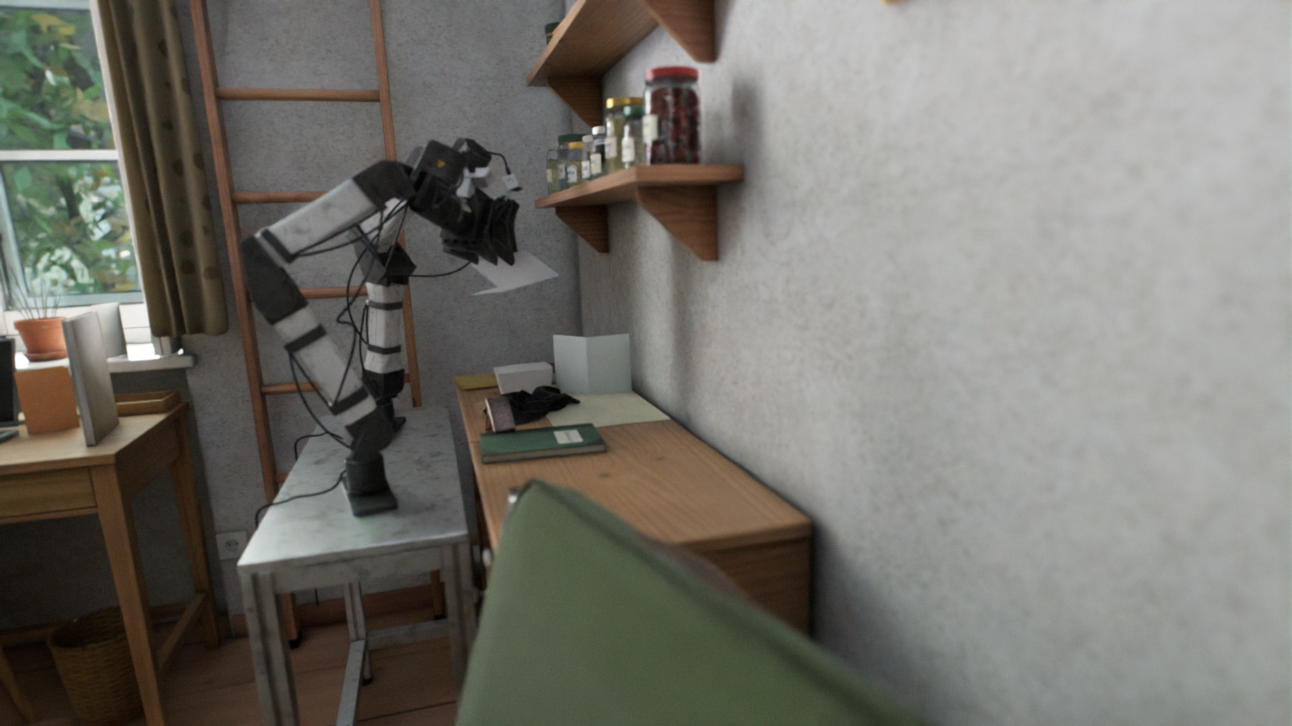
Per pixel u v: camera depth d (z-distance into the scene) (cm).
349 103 206.4
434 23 208.5
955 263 67.9
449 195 120.5
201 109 196.5
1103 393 54.1
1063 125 55.2
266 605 103.1
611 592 56.3
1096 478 55.4
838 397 89.9
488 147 219.2
